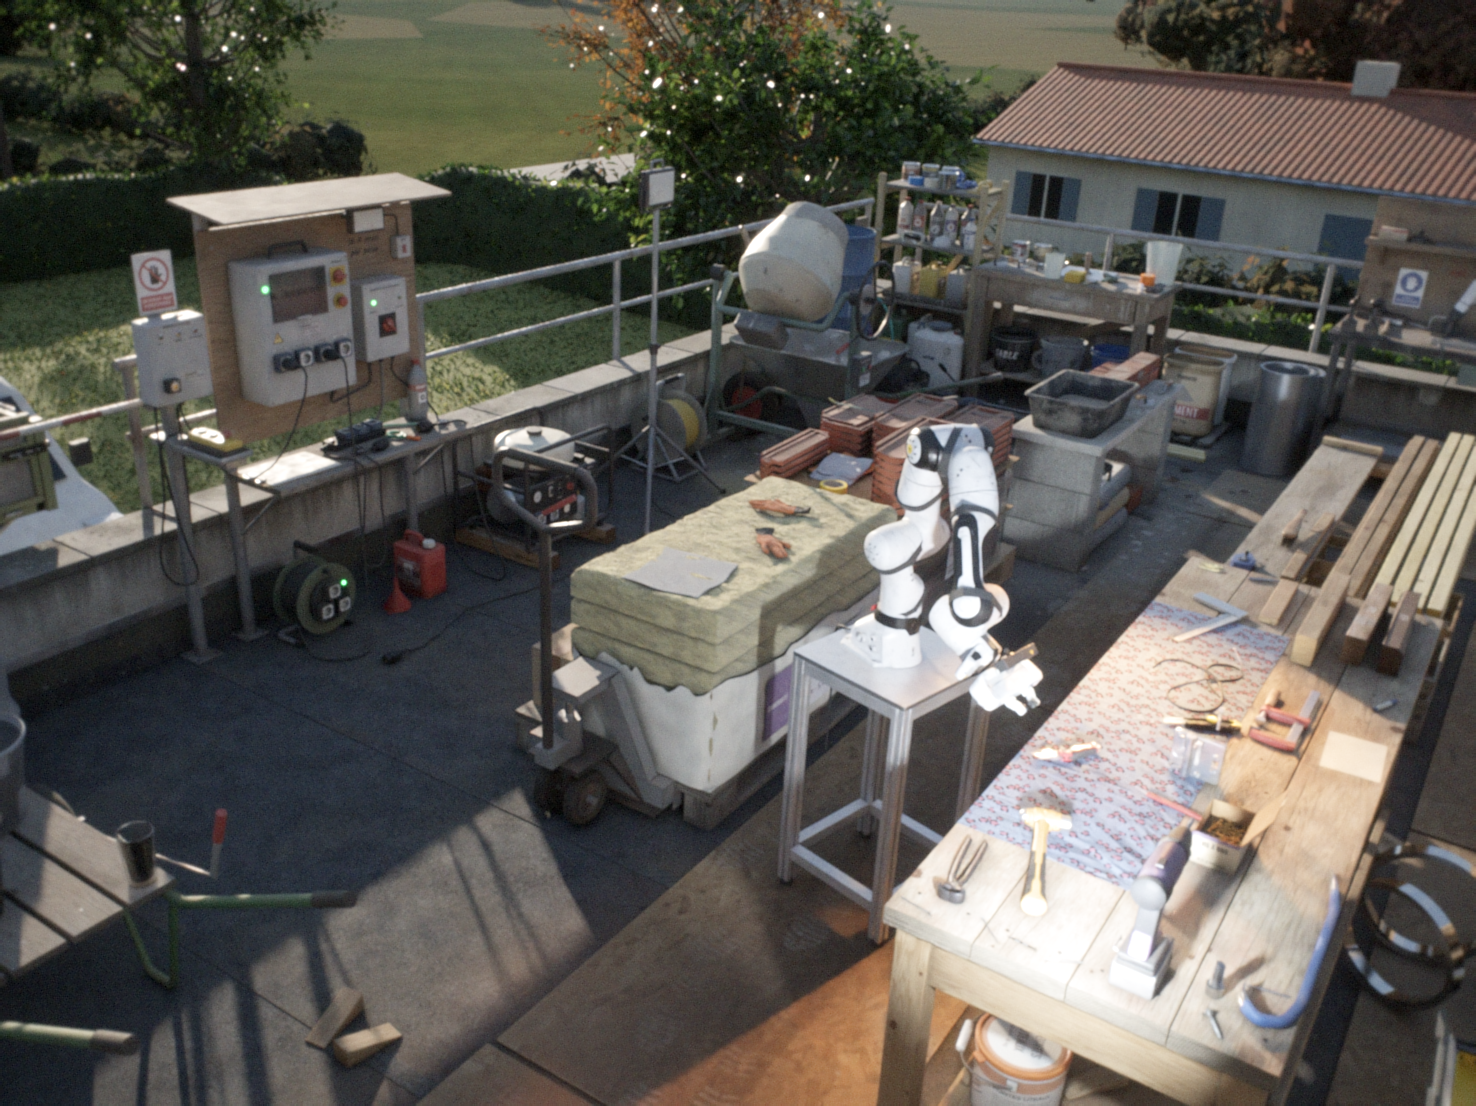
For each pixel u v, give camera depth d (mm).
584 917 3622
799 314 6546
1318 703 3187
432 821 3998
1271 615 3597
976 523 2940
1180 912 2428
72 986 3291
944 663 3449
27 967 2862
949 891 2454
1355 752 2983
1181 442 7811
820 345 7424
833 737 4548
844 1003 3347
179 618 4847
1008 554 5777
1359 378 7619
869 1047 3211
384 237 5049
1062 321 8485
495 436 6069
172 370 4338
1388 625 3614
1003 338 8245
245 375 4630
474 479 5445
